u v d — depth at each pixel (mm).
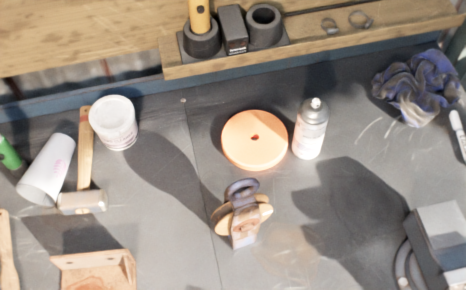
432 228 896
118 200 1079
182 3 960
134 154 1135
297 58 1210
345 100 1188
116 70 1229
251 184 788
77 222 1056
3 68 1008
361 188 1072
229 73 1206
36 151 1148
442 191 1062
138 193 1086
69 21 939
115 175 1109
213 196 1076
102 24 963
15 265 1013
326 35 1012
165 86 1198
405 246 986
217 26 955
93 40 995
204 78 1202
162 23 995
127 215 1061
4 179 1114
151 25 994
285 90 1209
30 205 1080
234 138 1120
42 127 1180
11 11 888
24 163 1085
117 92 1179
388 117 1160
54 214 1067
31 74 1184
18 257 1022
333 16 1038
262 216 912
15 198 1089
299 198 1066
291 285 974
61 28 949
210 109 1189
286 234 1027
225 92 1212
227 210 864
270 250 1011
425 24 1003
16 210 1075
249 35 977
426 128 1141
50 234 1045
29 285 991
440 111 1163
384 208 1048
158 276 993
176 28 1016
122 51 1041
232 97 1204
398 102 1140
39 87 1230
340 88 1206
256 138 1144
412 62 1187
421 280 930
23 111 1165
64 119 1190
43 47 982
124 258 949
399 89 1183
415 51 1256
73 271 995
